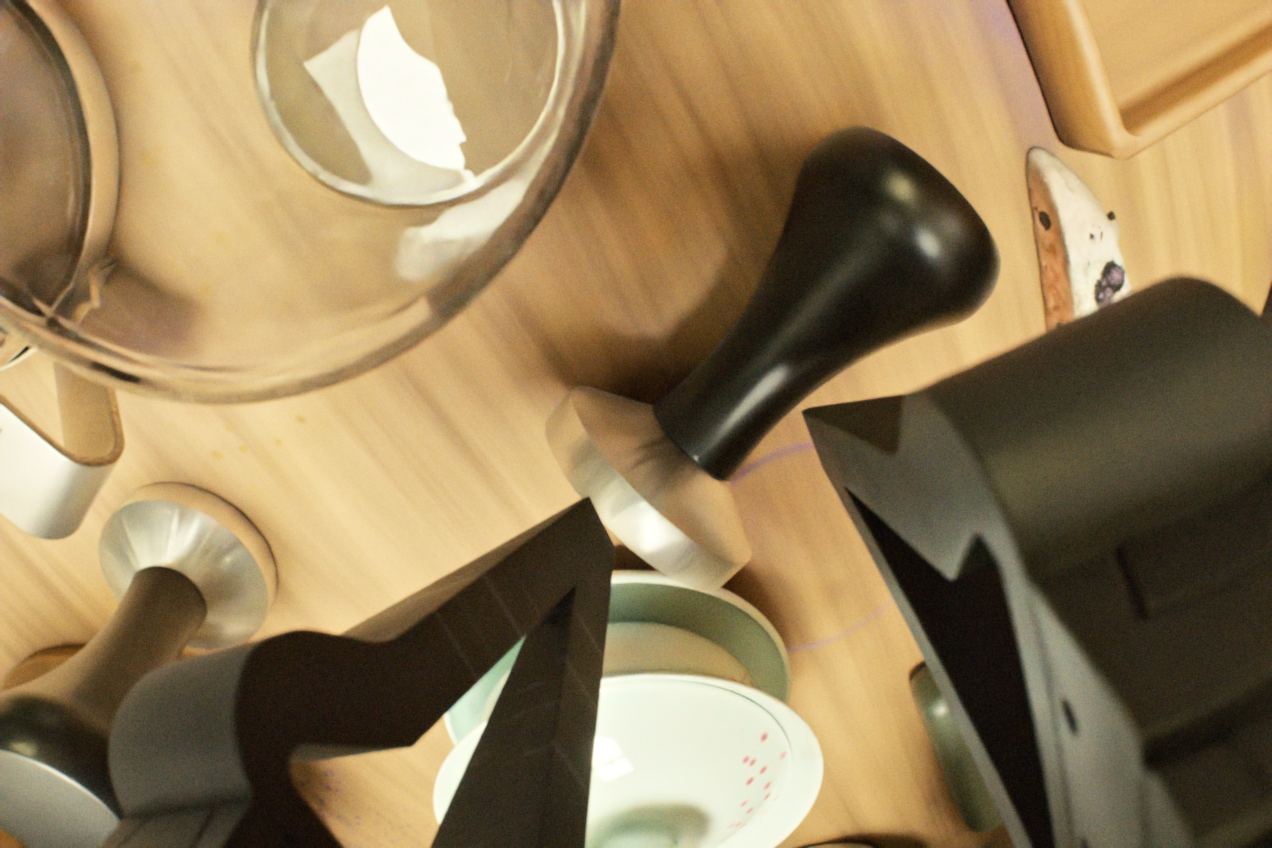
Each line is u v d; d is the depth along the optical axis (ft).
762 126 0.467
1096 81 0.400
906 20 0.439
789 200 0.493
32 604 0.581
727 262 0.509
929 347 0.558
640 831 0.497
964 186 0.499
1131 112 0.441
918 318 0.404
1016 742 0.187
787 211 0.496
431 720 0.211
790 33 0.439
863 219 0.377
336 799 0.743
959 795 0.773
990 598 0.229
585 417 0.436
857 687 0.736
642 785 0.495
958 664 0.216
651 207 0.486
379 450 0.547
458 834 0.252
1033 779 0.177
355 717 0.184
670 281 0.512
